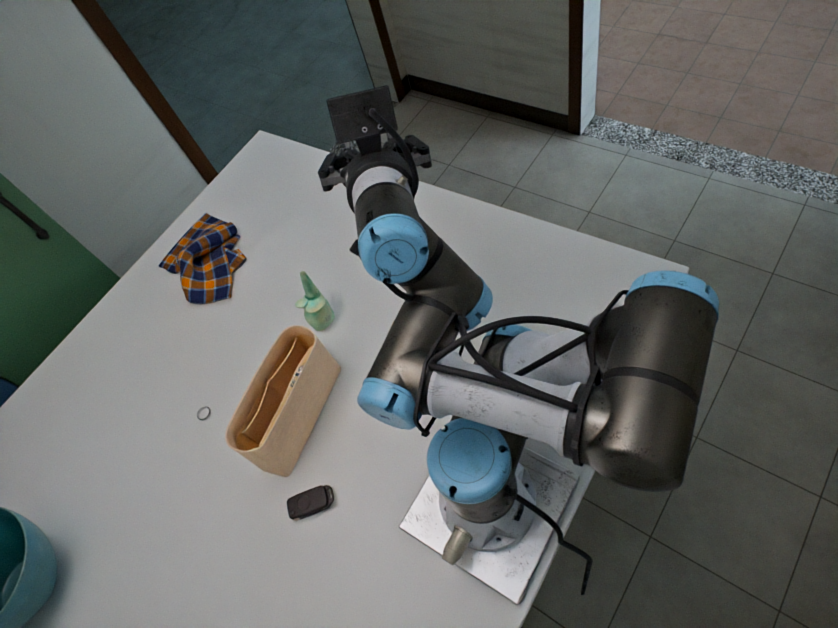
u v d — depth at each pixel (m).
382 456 0.862
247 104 2.822
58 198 1.544
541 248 1.000
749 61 2.252
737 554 1.395
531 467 0.790
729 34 2.356
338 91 2.719
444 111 2.482
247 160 1.300
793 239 1.806
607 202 2.038
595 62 2.068
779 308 1.698
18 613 0.763
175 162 1.787
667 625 1.350
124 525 0.893
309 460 0.884
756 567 1.372
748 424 1.546
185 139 1.776
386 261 0.512
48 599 0.856
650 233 1.931
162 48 3.292
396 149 0.705
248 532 0.844
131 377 1.043
